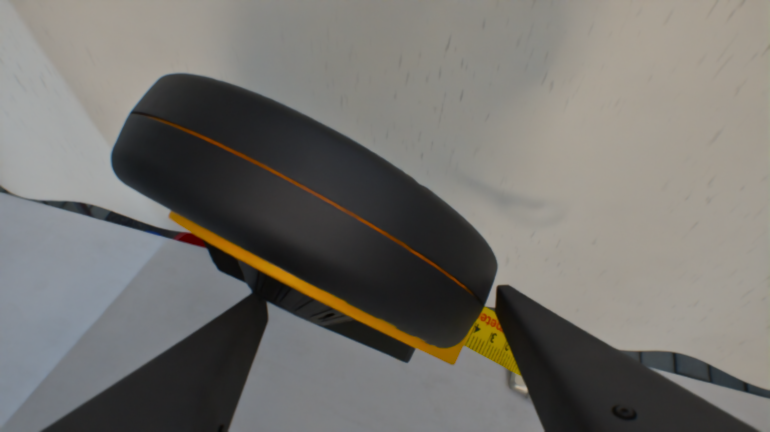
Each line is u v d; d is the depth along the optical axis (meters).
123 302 0.481
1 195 0.553
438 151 0.341
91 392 0.426
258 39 0.312
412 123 0.327
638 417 0.084
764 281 0.370
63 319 0.466
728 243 0.337
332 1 0.278
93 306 0.476
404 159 0.355
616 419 0.083
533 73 0.278
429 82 0.298
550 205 0.367
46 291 0.483
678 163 0.308
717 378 1.407
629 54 0.260
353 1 0.274
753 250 0.338
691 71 0.262
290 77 0.328
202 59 0.338
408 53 0.287
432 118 0.320
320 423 0.423
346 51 0.301
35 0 0.330
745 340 0.435
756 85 0.254
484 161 0.341
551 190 0.353
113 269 0.503
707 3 0.233
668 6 0.237
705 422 0.082
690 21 0.242
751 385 1.401
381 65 0.300
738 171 0.293
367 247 0.102
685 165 0.306
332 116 0.346
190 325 0.471
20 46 0.380
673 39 0.251
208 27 0.316
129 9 0.320
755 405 0.458
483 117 0.311
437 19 0.266
